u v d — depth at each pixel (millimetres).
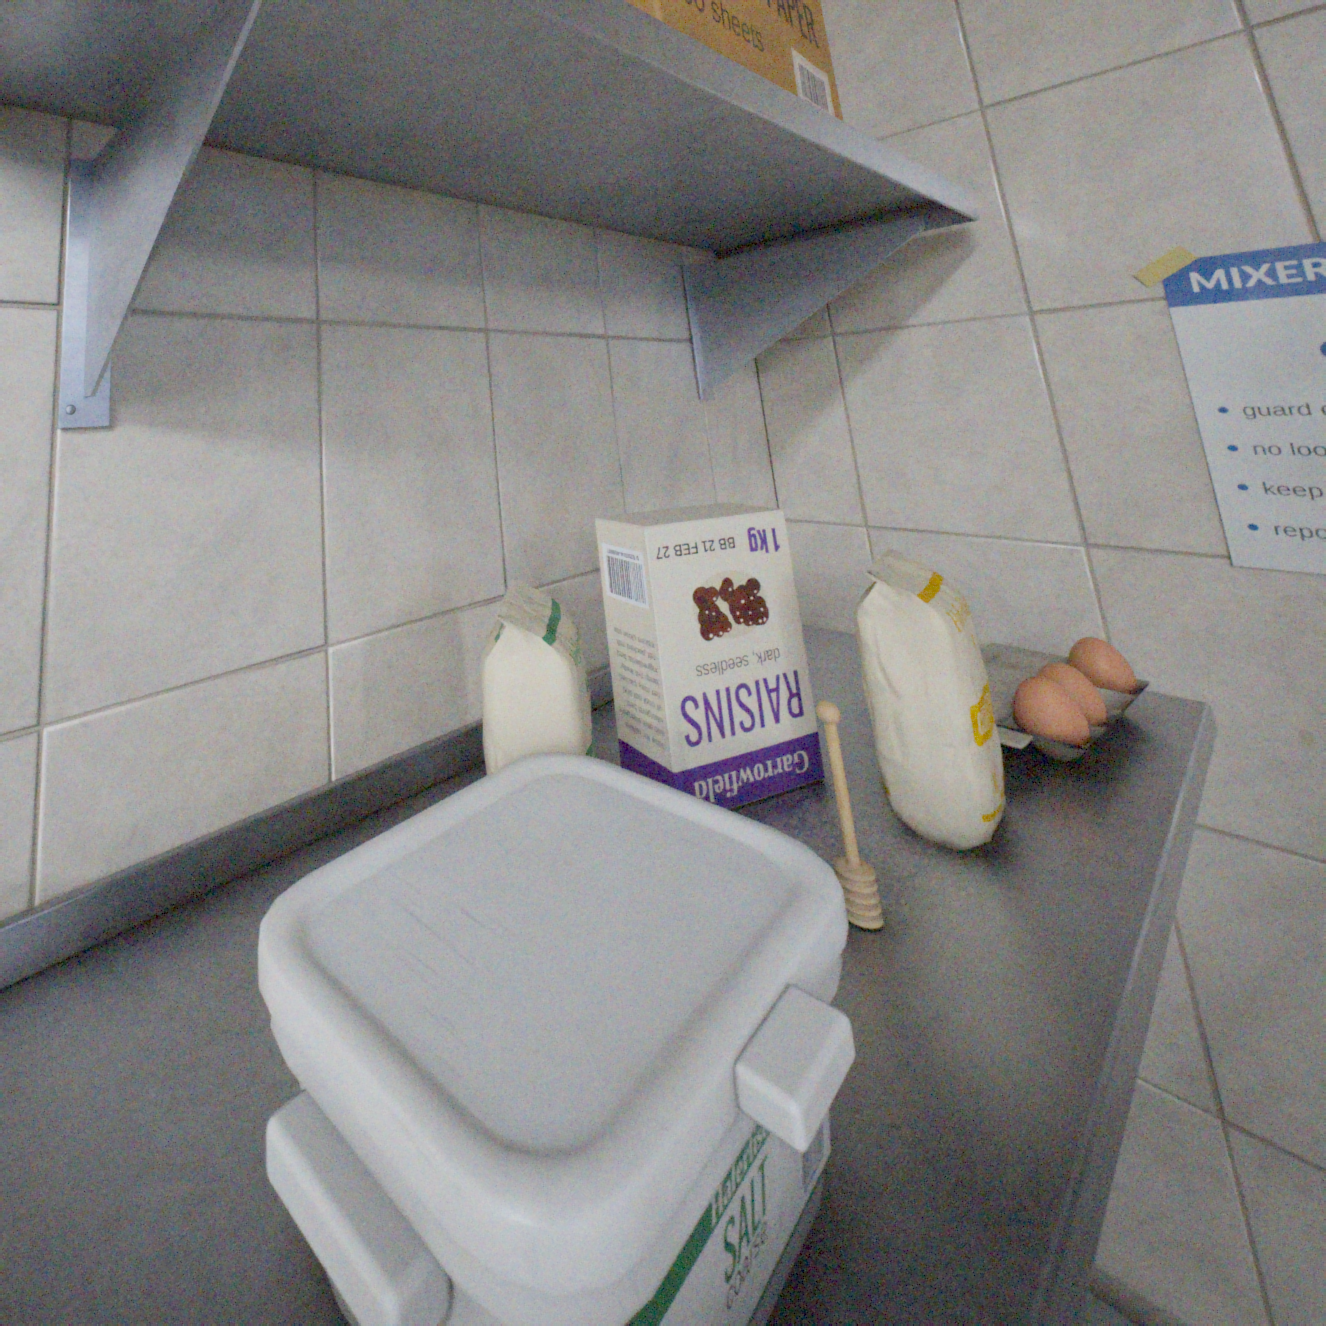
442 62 426
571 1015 215
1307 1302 587
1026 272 784
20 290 439
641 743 508
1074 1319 228
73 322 450
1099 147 745
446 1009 220
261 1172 267
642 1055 201
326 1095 213
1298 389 627
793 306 833
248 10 278
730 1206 202
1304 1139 595
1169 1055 657
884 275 895
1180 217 694
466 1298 176
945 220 789
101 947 388
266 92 454
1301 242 633
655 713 495
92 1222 253
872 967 349
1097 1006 321
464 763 561
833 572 915
